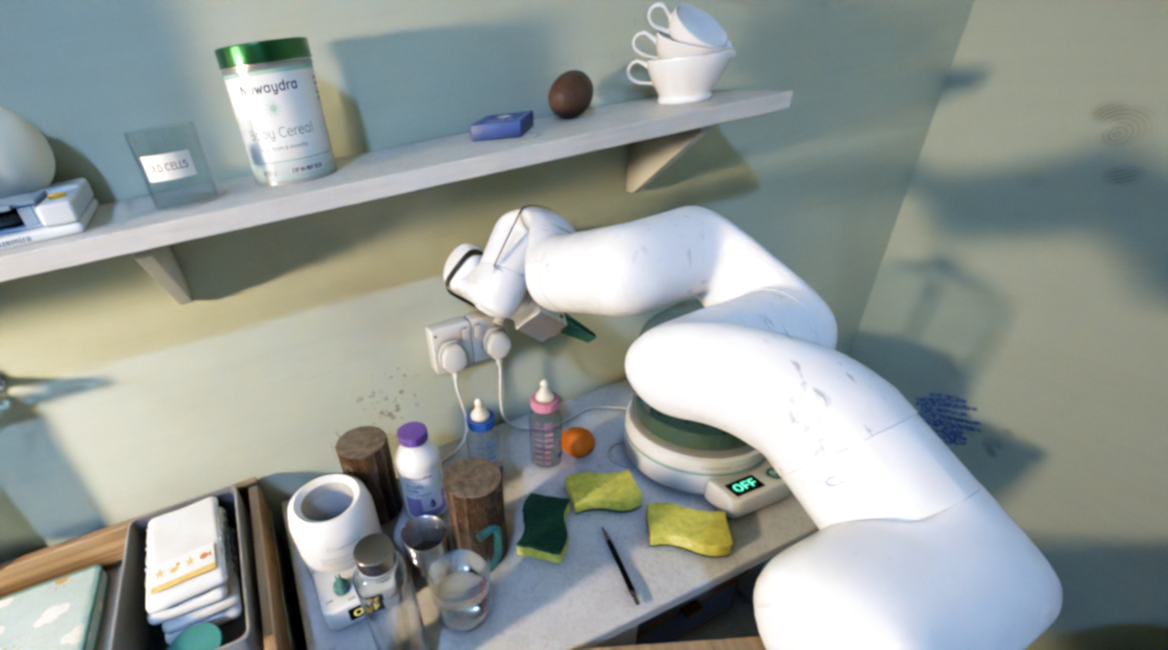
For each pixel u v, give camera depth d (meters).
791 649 0.280
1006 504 1.203
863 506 0.300
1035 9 0.930
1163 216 0.870
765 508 0.788
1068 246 0.983
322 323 0.818
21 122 0.525
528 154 0.602
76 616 0.740
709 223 0.456
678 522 0.754
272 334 0.797
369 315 0.842
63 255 0.481
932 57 1.028
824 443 0.311
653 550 0.750
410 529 0.786
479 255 0.740
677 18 0.676
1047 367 1.064
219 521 0.781
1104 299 0.961
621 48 0.786
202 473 0.866
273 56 0.517
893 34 0.964
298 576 0.791
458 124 0.750
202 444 0.841
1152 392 0.942
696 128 0.671
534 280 0.555
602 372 1.107
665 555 0.741
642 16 0.774
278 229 0.727
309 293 0.787
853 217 1.169
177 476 0.852
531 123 0.710
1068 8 0.895
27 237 0.486
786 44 0.889
